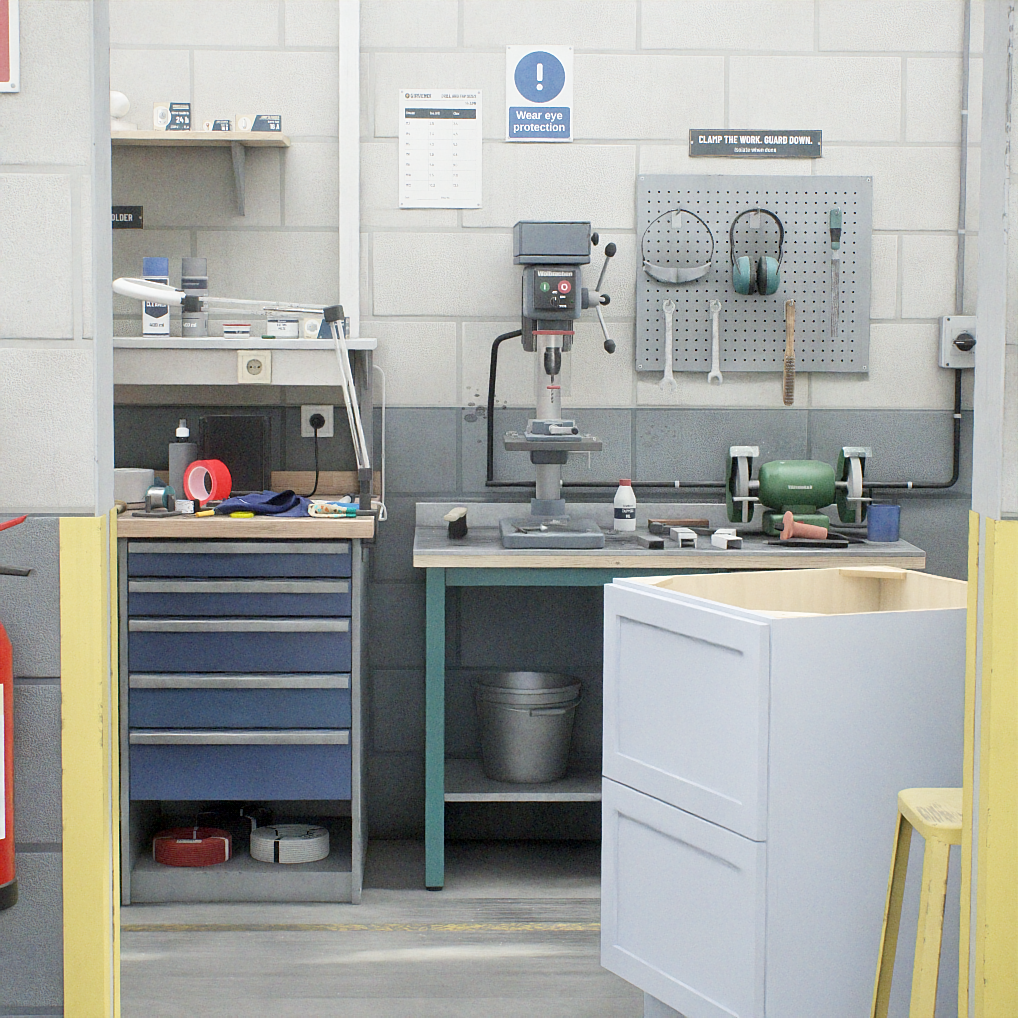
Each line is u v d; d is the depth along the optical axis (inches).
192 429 240.62
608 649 178.96
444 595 221.40
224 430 229.86
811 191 239.80
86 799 126.13
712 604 165.46
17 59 122.53
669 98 239.12
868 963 163.39
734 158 239.87
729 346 240.94
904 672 162.57
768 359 241.18
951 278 241.61
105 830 127.20
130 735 215.53
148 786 217.35
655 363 240.86
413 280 239.94
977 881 130.70
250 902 219.57
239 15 237.10
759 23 238.75
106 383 127.72
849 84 239.56
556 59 238.25
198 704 216.81
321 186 238.86
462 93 238.30
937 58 239.64
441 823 223.30
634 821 176.67
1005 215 124.96
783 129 239.60
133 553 215.40
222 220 238.81
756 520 242.38
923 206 240.85
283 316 233.12
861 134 240.02
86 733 125.82
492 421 240.55
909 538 243.87
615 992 192.15
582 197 239.72
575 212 239.84
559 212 239.79
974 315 242.03
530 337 235.05
